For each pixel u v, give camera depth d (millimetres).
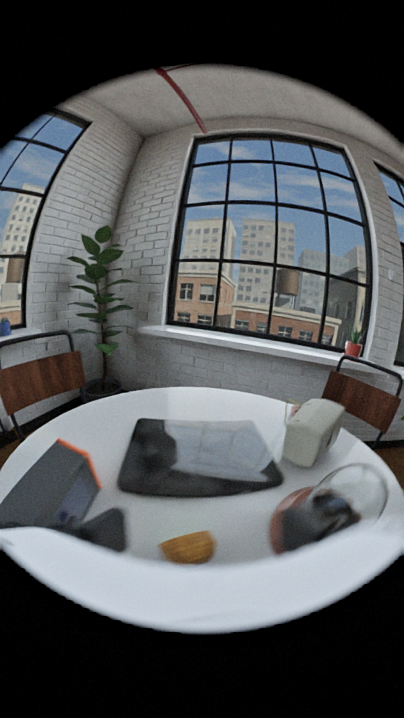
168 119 659
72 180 656
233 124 678
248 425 340
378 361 851
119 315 1477
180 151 937
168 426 316
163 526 128
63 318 1102
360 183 557
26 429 766
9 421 584
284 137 660
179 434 297
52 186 544
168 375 1433
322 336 1060
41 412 941
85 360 1398
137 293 1378
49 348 1013
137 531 113
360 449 235
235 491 185
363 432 955
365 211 668
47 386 514
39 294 844
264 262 1092
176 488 184
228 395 483
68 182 636
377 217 597
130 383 1593
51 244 803
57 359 557
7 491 62
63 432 235
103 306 1505
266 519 141
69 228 888
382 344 818
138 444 255
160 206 1141
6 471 90
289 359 1098
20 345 757
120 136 689
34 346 877
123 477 183
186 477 205
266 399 472
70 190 706
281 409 420
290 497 161
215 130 763
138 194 1172
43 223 656
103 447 236
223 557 91
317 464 226
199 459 243
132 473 194
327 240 892
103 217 1153
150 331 1133
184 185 1104
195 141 919
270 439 306
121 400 390
